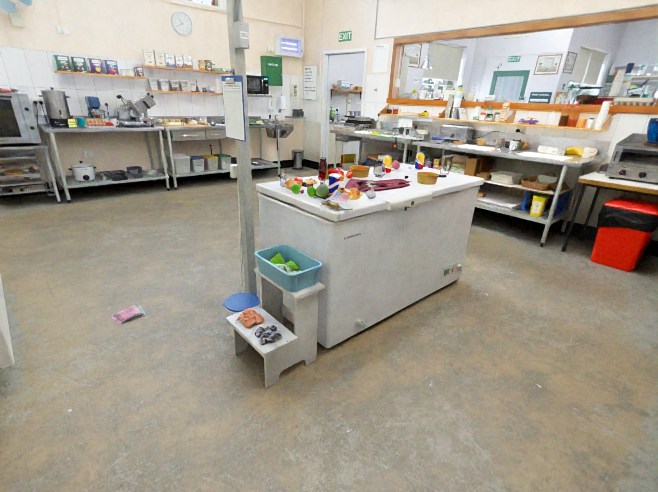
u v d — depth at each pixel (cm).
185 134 528.9
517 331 244.1
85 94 495.6
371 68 582.1
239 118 193.8
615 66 1116.5
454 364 211.2
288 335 189.5
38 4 442.8
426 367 207.8
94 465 148.8
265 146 699.8
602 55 1088.6
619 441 169.1
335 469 149.8
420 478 147.9
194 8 549.1
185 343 219.5
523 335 240.3
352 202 198.5
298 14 660.5
